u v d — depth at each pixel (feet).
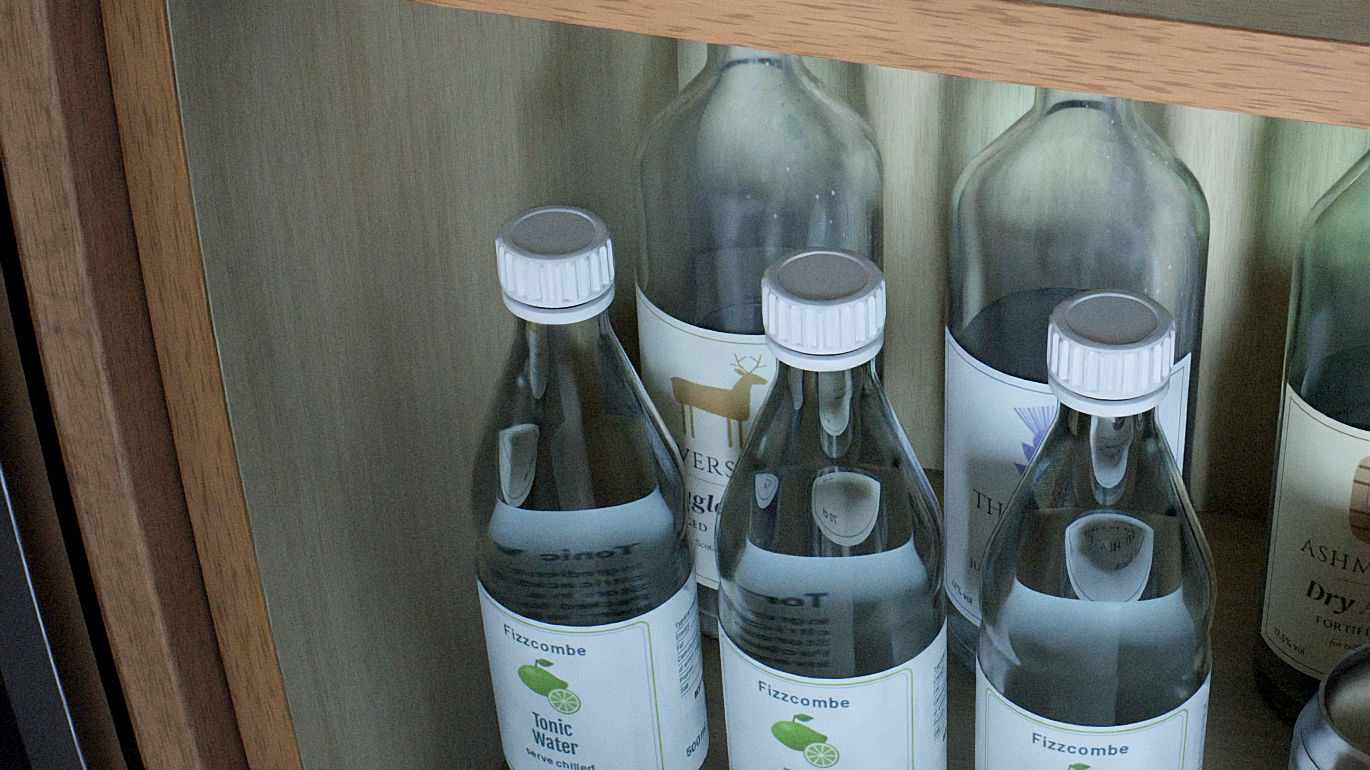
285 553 1.933
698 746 2.299
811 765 2.149
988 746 2.148
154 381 1.805
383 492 2.130
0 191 1.895
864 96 2.828
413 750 2.232
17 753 1.954
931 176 2.857
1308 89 1.572
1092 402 1.990
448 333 2.255
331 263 1.986
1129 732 2.077
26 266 1.701
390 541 2.153
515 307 2.065
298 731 1.971
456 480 2.303
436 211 2.200
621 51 2.658
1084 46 1.588
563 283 2.047
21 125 1.642
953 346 2.513
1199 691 2.123
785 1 1.614
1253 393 2.903
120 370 1.749
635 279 2.577
